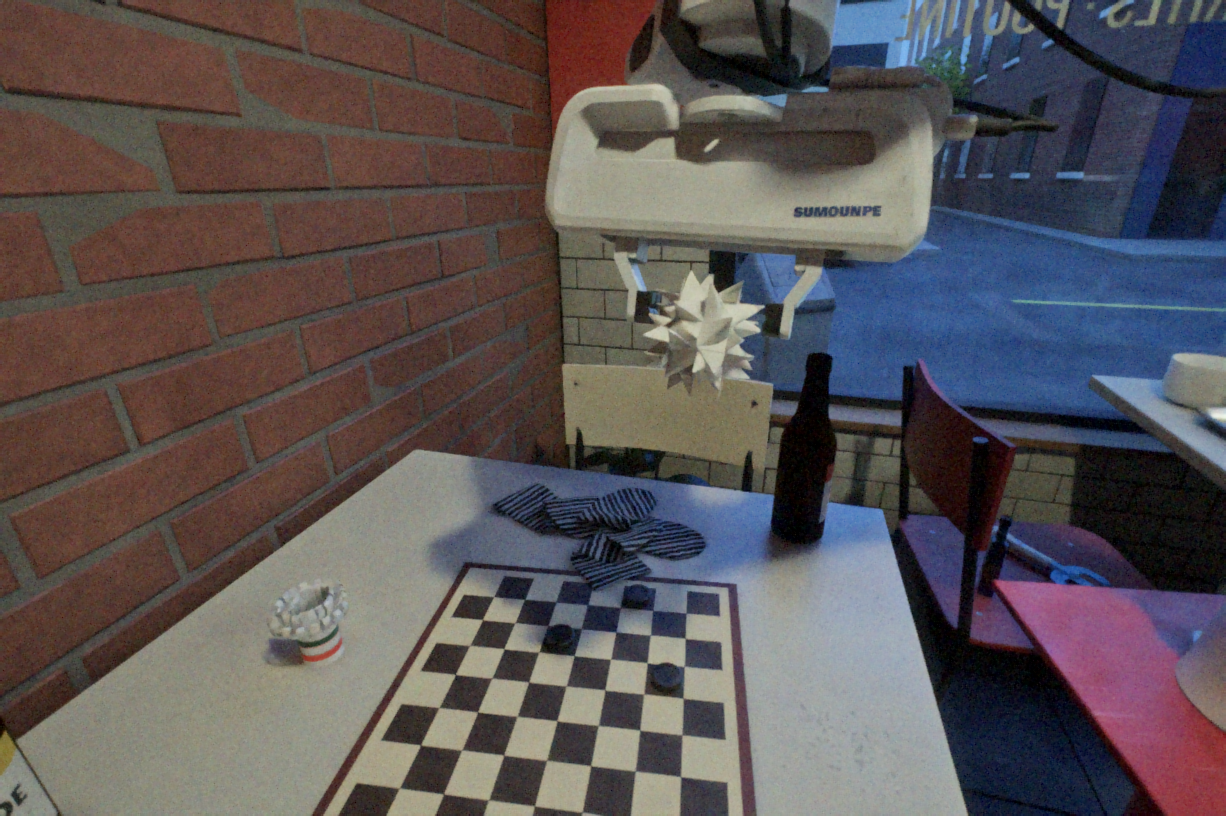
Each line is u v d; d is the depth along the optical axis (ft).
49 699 1.590
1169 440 3.085
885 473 4.742
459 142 3.258
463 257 3.405
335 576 2.003
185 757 1.377
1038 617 2.039
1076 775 3.766
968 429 2.740
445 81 3.058
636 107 0.954
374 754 1.366
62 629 1.603
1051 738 4.015
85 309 1.577
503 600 1.862
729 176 0.940
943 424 2.963
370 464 2.784
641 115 0.963
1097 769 3.803
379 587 1.947
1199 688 1.693
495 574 1.985
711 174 0.949
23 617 1.517
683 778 1.306
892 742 1.401
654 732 1.415
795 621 1.785
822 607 1.842
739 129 0.929
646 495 2.485
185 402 1.874
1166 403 3.463
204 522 1.980
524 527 2.277
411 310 2.973
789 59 0.902
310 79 2.225
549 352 4.851
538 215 4.352
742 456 3.439
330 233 2.397
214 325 1.955
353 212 2.518
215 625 1.786
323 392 2.450
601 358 5.058
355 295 2.586
